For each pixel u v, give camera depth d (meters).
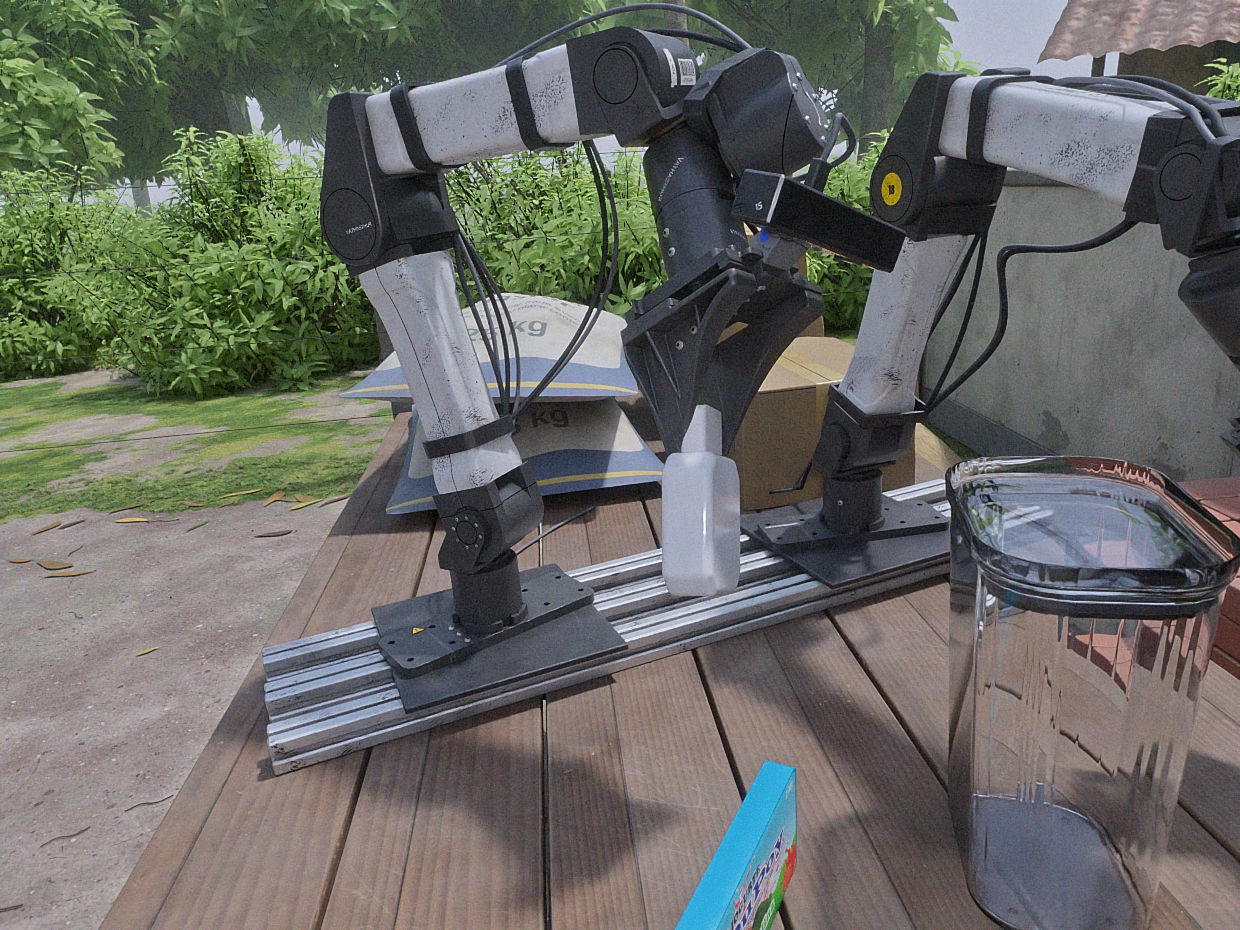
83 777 1.910
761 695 0.735
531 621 0.797
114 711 2.148
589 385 1.114
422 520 1.180
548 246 4.769
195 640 2.461
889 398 0.843
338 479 3.747
